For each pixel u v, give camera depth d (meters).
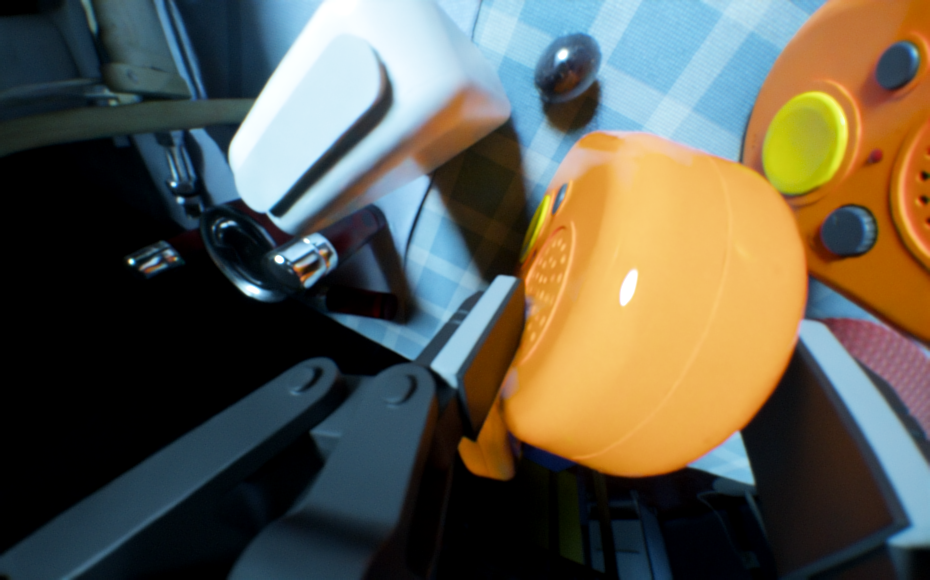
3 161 0.570
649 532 1.722
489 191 0.151
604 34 0.101
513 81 0.119
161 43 0.111
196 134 0.186
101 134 0.092
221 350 0.788
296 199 0.052
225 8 0.132
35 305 0.975
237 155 0.050
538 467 1.826
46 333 0.932
